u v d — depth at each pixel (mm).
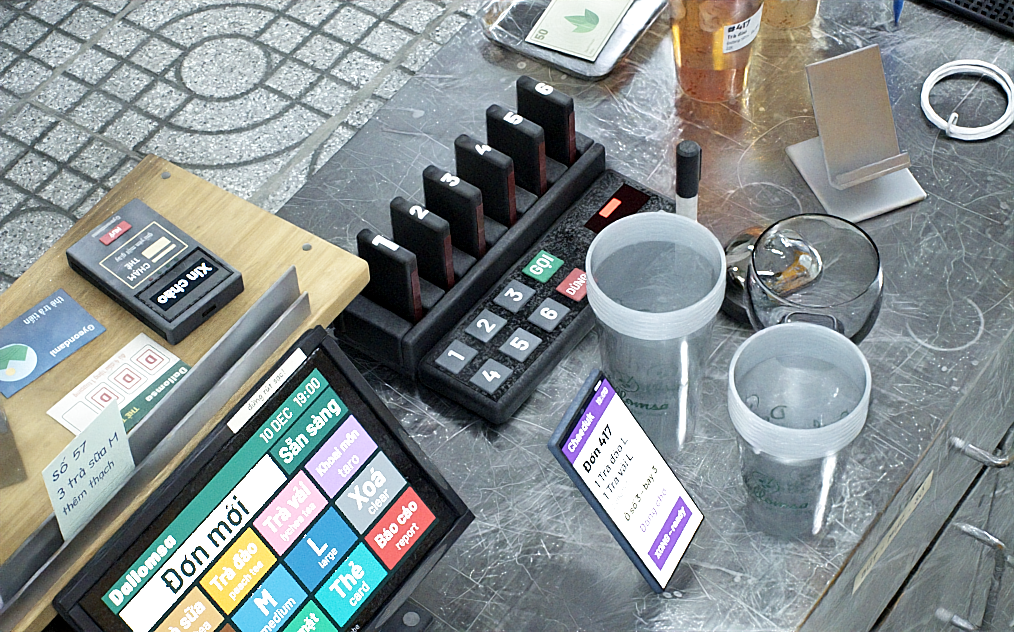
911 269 1827
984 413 1846
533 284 1796
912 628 1972
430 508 1597
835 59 1833
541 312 1774
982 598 2192
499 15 2021
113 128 3263
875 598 1800
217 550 1498
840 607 1714
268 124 3255
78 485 1467
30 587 1460
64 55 3363
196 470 1494
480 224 1772
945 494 1852
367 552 1562
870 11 2016
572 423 1554
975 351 1773
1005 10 2002
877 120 1857
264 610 1511
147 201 1694
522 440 1737
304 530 1537
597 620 1634
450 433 1744
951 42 1988
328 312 1629
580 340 1785
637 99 1958
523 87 1820
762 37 2000
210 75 3323
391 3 3403
